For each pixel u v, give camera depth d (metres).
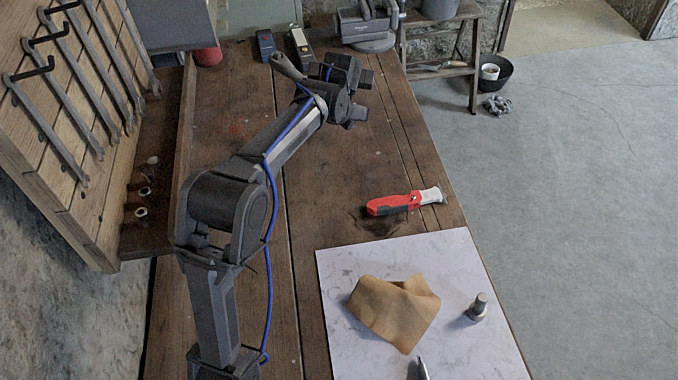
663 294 1.785
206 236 0.543
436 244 0.930
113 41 0.774
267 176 0.560
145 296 0.882
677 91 2.557
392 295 0.800
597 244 1.942
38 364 0.548
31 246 0.566
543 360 1.642
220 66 1.367
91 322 0.674
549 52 2.843
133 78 0.846
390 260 0.911
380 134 1.150
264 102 1.250
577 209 2.064
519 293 1.813
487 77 2.591
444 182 1.040
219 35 1.499
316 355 0.798
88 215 0.597
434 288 0.867
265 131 0.607
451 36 2.670
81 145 0.607
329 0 2.382
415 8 2.276
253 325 0.838
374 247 0.932
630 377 1.593
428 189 1.010
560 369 1.620
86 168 0.611
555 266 1.883
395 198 0.991
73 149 0.584
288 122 0.631
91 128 0.650
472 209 2.088
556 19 3.080
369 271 0.897
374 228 0.966
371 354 0.792
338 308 0.849
